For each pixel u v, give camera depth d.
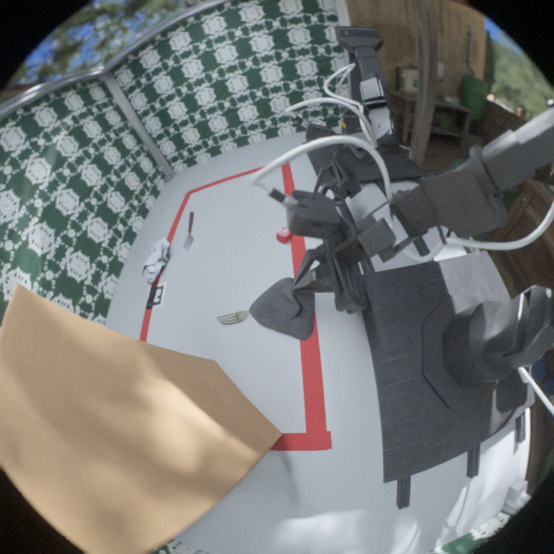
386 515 0.119
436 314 0.253
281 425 0.263
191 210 0.655
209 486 0.080
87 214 0.445
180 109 0.634
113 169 0.546
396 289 0.305
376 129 0.225
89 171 0.425
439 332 0.238
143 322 0.445
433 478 0.132
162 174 0.894
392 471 0.157
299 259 0.419
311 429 0.249
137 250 0.640
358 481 0.178
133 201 0.685
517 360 0.083
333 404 0.263
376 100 0.198
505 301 0.211
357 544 0.090
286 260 0.427
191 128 0.742
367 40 0.154
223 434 0.158
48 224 0.289
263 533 0.139
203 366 0.281
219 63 0.467
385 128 0.214
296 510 0.166
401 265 0.350
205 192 0.699
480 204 0.086
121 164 0.587
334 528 0.128
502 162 0.051
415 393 0.213
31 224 0.225
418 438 0.173
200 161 0.930
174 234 0.605
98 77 0.279
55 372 0.056
